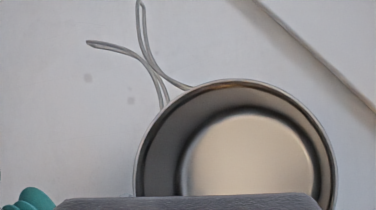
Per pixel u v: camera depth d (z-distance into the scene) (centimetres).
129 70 42.4
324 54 38.1
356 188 37.4
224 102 36.1
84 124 42.5
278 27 40.3
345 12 38.2
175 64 41.6
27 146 43.4
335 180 27.7
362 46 37.6
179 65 41.5
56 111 43.2
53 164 42.6
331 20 38.3
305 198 5.5
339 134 38.2
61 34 44.2
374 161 37.4
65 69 43.6
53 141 42.9
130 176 41.1
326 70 39.1
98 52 43.2
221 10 41.5
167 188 36.9
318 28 38.4
